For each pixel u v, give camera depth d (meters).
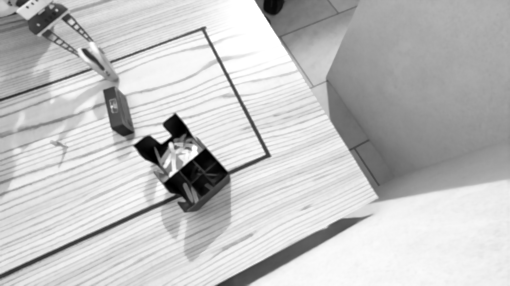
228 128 0.764
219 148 0.740
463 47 0.782
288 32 1.804
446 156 1.021
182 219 0.667
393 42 1.018
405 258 0.325
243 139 0.751
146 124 0.769
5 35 0.894
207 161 0.720
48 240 0.649
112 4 0.952
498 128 0.792
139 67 0.846
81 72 0.839
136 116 0.779
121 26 0.913
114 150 0.738
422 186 0.735
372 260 0.376
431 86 0.944
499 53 0.705
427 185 0.711
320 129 0.763
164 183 0.607
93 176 0.710
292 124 0.769
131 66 0.848
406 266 0.302
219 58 0.859
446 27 0.802
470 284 0.215
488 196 0.392
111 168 0.718
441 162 1.022
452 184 0.576
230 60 0.856
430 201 0.530
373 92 1.274
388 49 1.059
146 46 0.879
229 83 0.822
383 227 0.522
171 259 0.632
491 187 0.426
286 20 1.846
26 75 0.834
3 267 0.628
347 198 0.687
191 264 0.628
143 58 0.860
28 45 0.879
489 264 0.229
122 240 0.648
